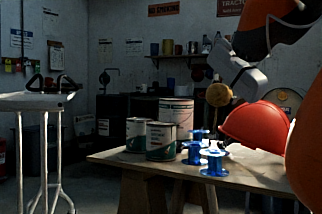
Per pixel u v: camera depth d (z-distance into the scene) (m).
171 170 0.941
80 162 3.839
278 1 0.696
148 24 3.891
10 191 2.799
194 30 3.575
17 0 3.455
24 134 3.221
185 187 1.477
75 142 4.294
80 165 3.703
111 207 2.488
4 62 3.344
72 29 4.168
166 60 3.787
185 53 3.650
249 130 1.051
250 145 1.036
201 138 1.302
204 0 3.492
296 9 0.710
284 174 0.923
